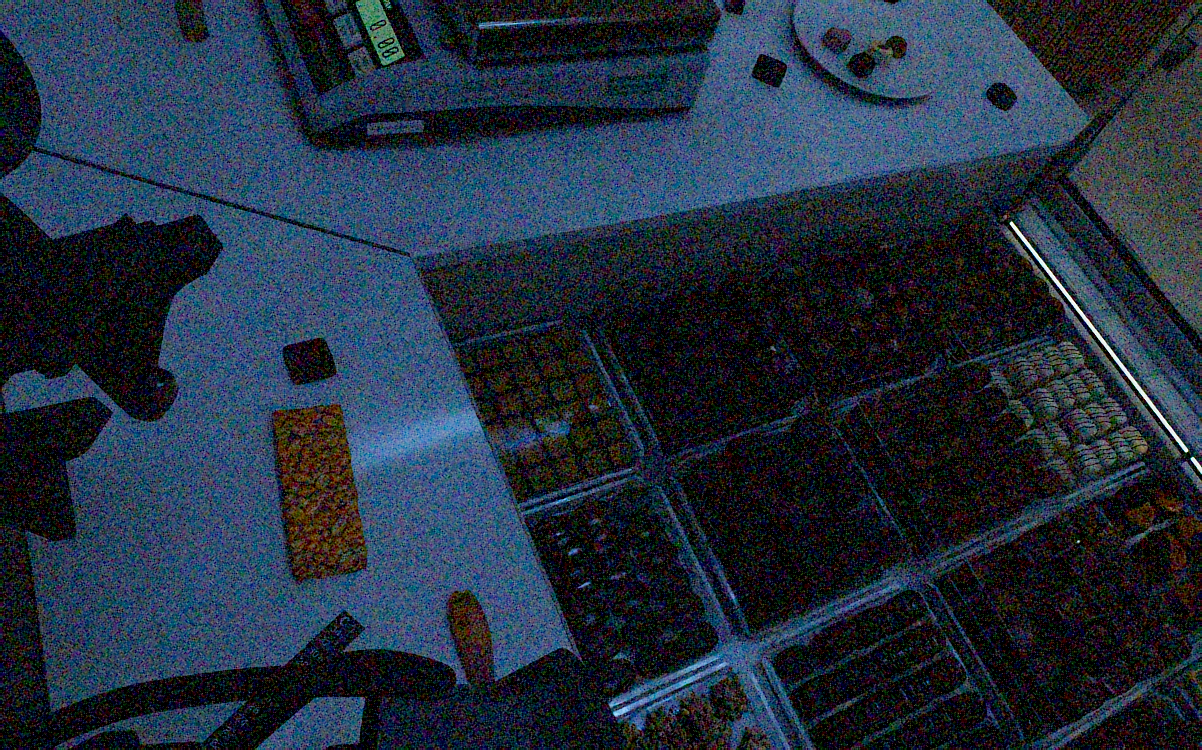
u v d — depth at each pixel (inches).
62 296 12.21
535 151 30.93
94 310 12.11
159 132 26.93
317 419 22.76
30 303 12.26
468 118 29.13
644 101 32.12
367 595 21.30
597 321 34.88
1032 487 32.48
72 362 11.96
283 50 28.67
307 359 23.82
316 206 27.07
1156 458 38.41
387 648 20.78
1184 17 132.80
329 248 26.37
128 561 20.23
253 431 22.71
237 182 26.74
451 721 6.78
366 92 26.65
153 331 15.31
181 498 21.31
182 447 21.98
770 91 36.56
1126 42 102.49
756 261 37.37
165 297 14.77
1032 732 29.71
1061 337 41.24
